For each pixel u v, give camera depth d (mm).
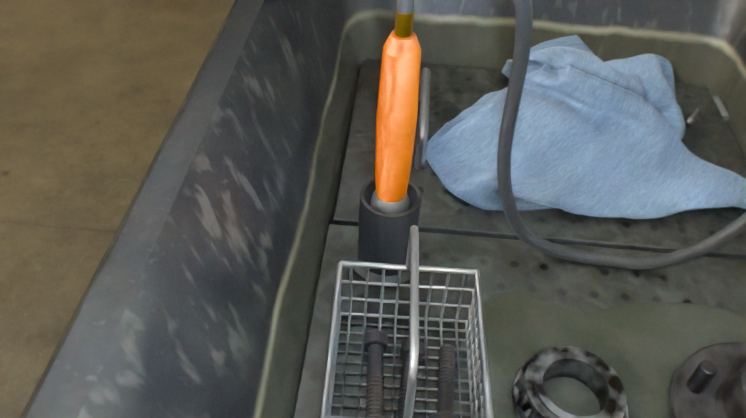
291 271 506
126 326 311
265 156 491
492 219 614
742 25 756
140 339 314
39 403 277
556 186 611
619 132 662
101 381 289
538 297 547
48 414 274
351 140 694
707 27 779
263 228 468
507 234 602
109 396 289
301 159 565
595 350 511
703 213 630
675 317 537
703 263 582
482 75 795
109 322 308
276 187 503
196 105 437
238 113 458
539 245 561
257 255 452
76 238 1802
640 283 563
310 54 633
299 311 509
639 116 646
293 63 583
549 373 484
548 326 526
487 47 806
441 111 738
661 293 555
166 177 384
